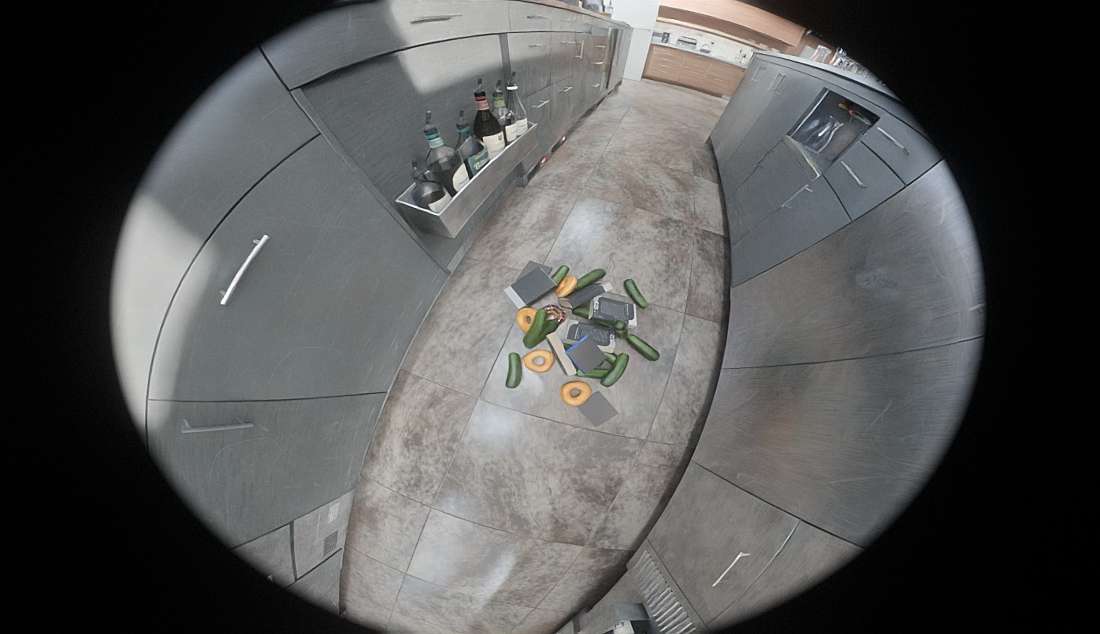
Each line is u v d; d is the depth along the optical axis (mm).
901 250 177
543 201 1075
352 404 506
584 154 1247
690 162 1266
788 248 524
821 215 394
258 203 179
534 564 494
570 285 811
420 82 294
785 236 542
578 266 940
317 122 183
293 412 321
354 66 162
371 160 340
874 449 137
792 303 472
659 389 766
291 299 293
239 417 198
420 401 748
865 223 258
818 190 395
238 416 198
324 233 312
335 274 371
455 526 562
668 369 791
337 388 446
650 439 700
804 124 406
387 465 647
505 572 471
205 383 149
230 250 167
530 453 689
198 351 142
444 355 812
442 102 386
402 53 202
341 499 450
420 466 656
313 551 252
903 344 161
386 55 184
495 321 858
